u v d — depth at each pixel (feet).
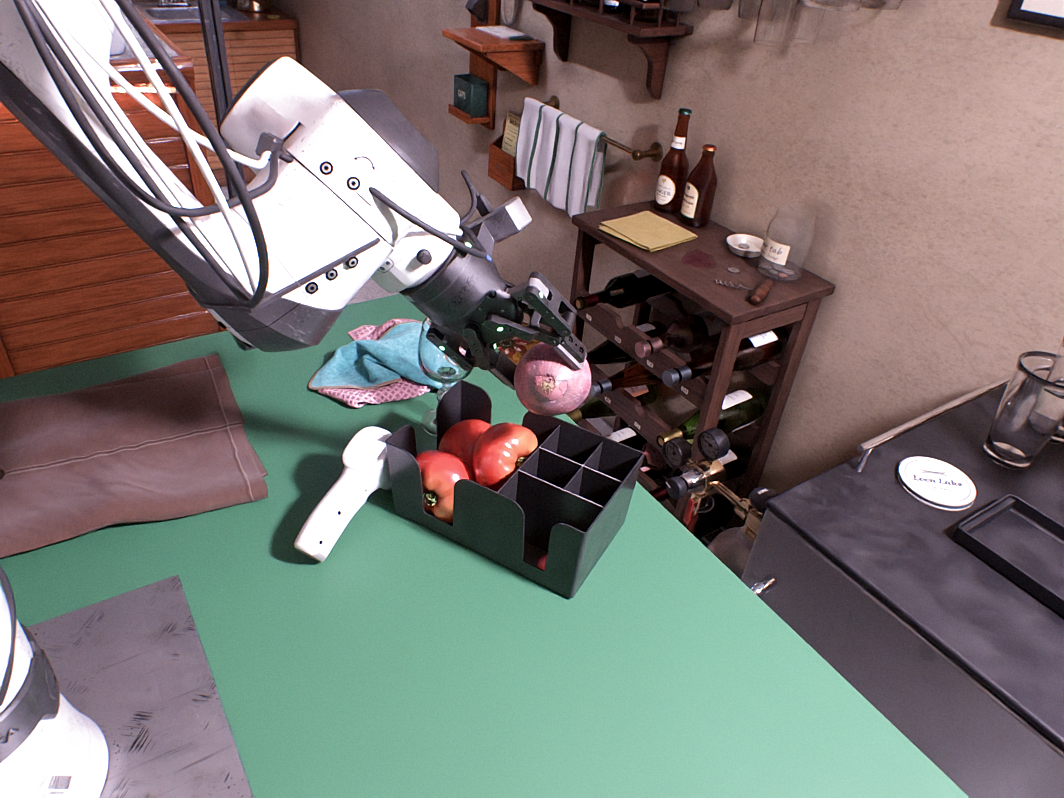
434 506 2.722
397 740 2.124
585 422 6.588
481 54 7.447
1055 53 3.727
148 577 2.514
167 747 2.028
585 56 6.644
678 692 2.313
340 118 1.520
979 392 3.677
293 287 1.524
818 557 3.028
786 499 3.183
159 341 7.539
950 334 4.559
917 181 4.475
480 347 2.277
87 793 1.876
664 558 2.754
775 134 5.216
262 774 2.020
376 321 3.951
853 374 5.212
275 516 2.779
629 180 6.600
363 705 2.201
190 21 11.590
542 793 2.034
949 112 4.219
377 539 2.725
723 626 2.527
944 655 2.664
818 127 4.925
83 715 2.026
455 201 9.408
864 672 2.989
